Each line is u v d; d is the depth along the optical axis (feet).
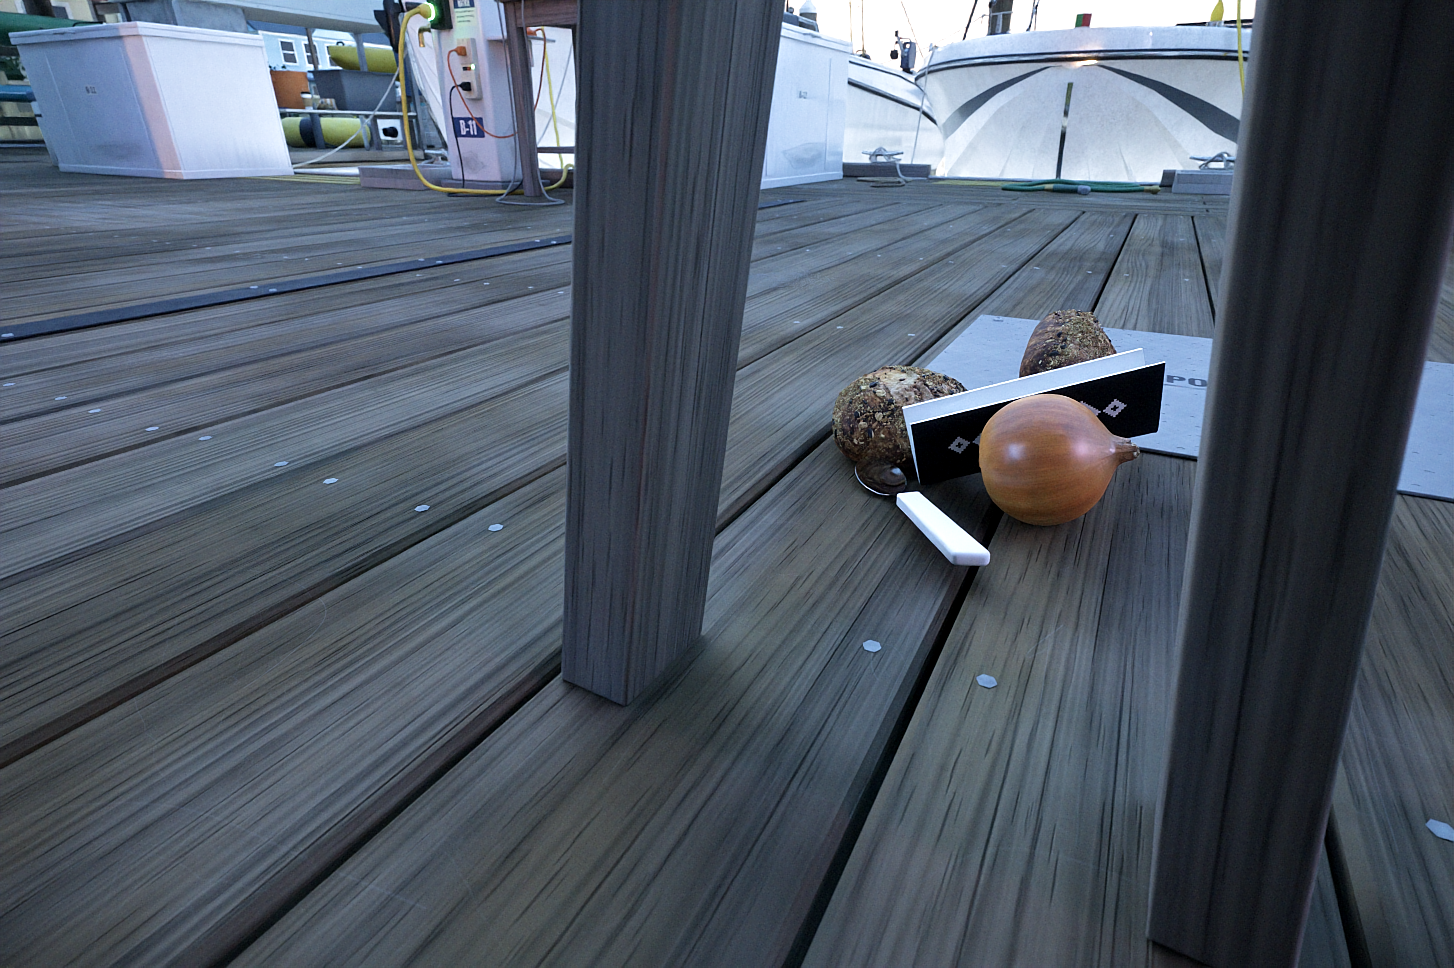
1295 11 0.425
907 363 2.541
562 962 0.691
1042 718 0.985
